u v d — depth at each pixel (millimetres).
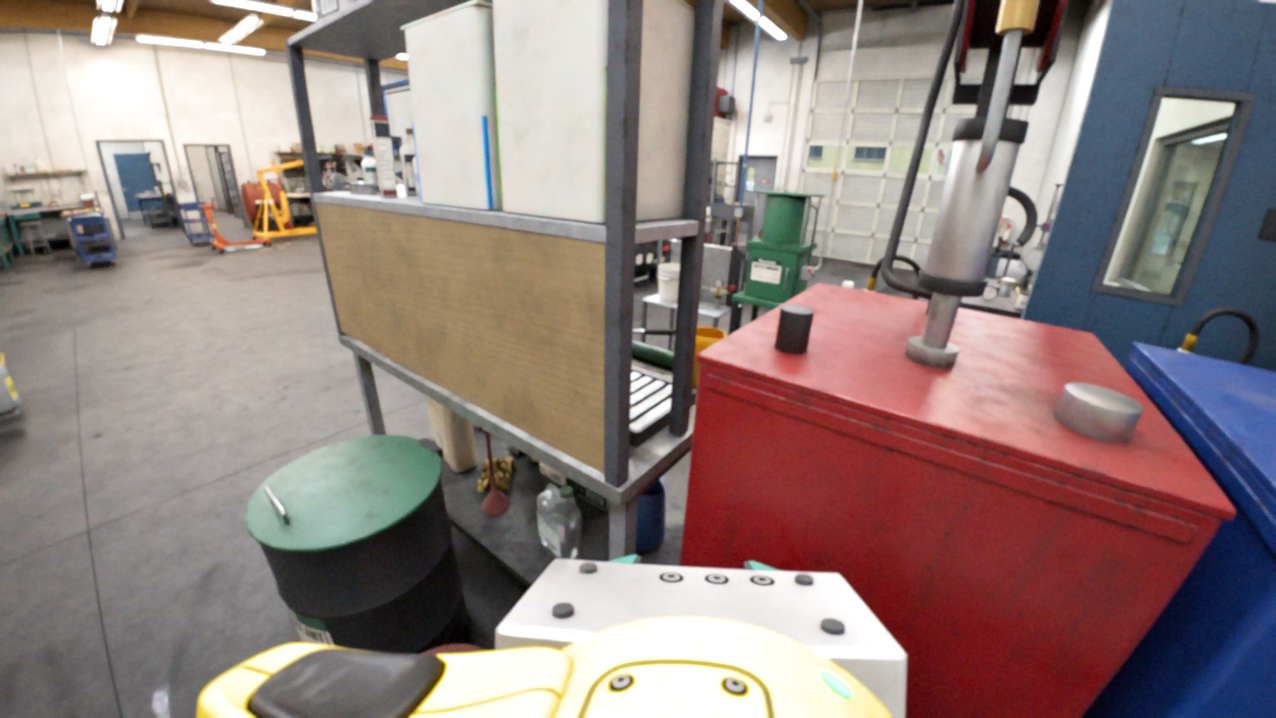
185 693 1191
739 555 817
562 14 701
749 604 121
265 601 1532
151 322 4205
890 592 656
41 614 1313
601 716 53
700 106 865
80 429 2399
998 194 623
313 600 1010
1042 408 606
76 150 8050
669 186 900
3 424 2341
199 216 10195
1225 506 401
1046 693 553
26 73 7026
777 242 2840
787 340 761
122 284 5545
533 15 736
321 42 1309
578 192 788
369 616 1070
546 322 927
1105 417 517
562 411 980
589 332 859
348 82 12144
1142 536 450
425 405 2972
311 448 2439
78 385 2894
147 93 8786
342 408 2871
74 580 1473
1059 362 784
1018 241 5355
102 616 1365
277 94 10860
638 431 1079
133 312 4472
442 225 1059
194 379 3117
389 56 1504
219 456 2301
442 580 1249
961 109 7654
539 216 865
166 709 1137
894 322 976
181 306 4735
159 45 8708
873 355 777
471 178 956
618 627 76
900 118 8285
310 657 74
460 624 1377
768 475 730
